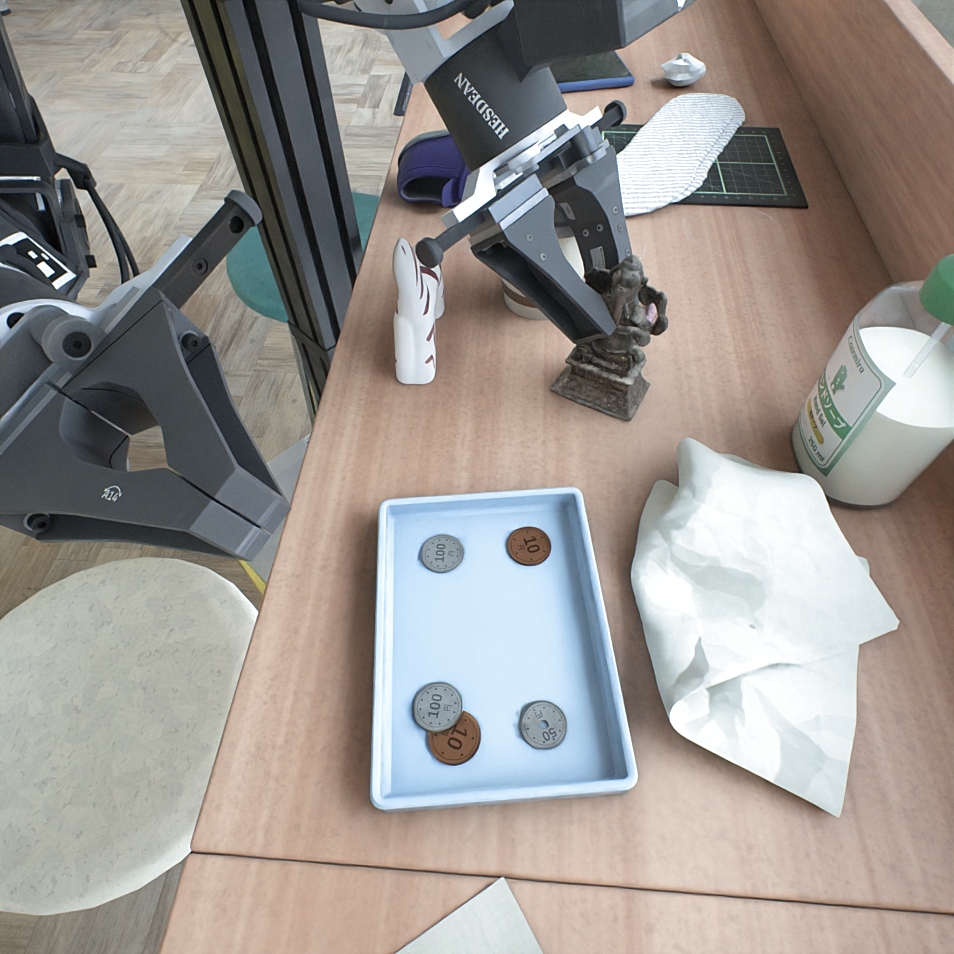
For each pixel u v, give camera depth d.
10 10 3.245
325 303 0.561
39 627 0.602
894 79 0.470
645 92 0.645
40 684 0.570
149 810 0.509
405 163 0.513
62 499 0.167
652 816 0.262
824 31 0.587
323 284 0.546
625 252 0.349
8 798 0.515
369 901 0.246
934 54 0.431
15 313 0.192
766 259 0.479
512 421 0.389
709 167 0.548
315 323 0.562
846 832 0.257
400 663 0.297
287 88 0.417
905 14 0.473
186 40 3.000
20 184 0.359
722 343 0.427
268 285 0.902
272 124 0.424
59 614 0.610
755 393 0.399
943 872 0.249
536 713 0.281
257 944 0.239
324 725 0.285
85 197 2.208
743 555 0.309
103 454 0.193
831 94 0.568
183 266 0.211
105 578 0.633
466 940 0.238
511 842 0.257
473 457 0.373
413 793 0.265
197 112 2.567
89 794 0.516
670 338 0.430
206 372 0.207
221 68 0.411
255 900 0.247
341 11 0.247
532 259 0.304
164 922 0.982
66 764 0.530
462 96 0.288
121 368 0.184
